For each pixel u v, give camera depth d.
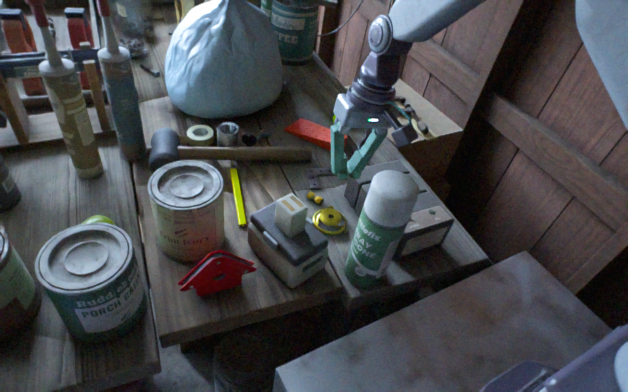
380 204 0.539
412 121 1.312
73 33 0.890
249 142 0.862
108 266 0.496
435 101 1.673
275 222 0.634
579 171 1.115
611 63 0.319
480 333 0.640
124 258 0.499
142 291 0.564
